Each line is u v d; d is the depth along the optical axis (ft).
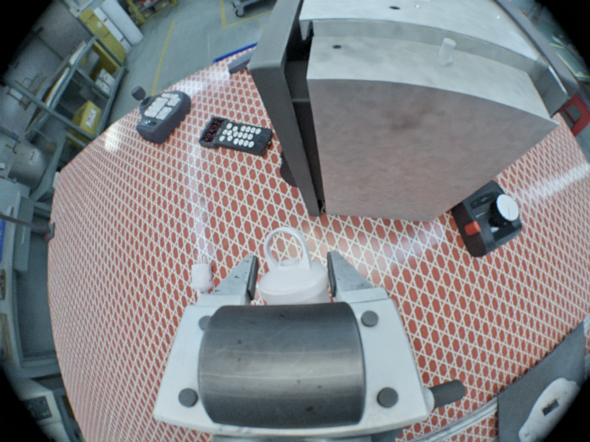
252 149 1.371
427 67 0.336
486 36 0.288
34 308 3.351
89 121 5.292
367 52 0.366
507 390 0.705
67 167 2.029
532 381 0.665
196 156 1.533
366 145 0.558
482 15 0.312
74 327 1.388
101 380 1.209
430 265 1.083
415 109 0.392
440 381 0.898
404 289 1.079
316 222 1.253
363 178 0.754
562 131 1.053
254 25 6.131
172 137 1.646
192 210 1.417
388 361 0.180
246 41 5.854
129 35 7.608
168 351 1.198
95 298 1.408
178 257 1.349
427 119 0.410
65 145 5.569
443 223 1.123
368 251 1.164
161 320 1.260
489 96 0.299
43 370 2.803
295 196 1.314
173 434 1.024
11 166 2.576
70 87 4.648
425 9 0.333
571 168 0.973
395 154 0.573
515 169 1.097
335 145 0.581
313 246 1.222
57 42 3.862
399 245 1.142
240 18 6.525
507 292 0.939
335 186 0.857
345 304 0.195
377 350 0.192
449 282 1.038
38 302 3.558
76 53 4.245
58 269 1.609
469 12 0.318
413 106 0.385
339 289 0.329
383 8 0.346
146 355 1.212
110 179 1.701
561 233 0.910
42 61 3.652
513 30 0.286
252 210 1.338
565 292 0.805
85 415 1.128
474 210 0.957
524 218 1.013
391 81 0.337
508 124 0.334
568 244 0.874
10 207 2.422
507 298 0.930
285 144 0.570
